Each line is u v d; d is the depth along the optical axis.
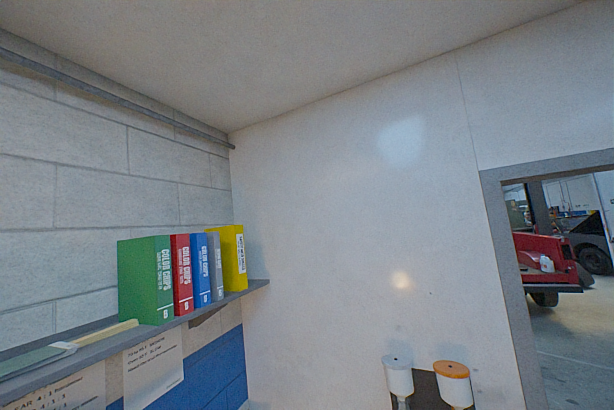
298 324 1.143
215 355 1.104
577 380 2.488
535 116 0.790
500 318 0.805
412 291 0.929
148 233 0.907
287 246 1.192
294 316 1.155
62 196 0.696
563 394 2.326
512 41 0.828
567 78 0.760
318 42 0.800
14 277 0.591
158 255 0.693
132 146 0.901
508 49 0.831
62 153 0.711
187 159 1.126
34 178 0.649
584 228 6.414
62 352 0.522
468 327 0.843
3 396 0.407
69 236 0.697
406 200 0.955
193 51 0.780
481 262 0.836
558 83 0.769
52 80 0.715
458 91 0.893
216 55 0.807
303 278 1.143
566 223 11.750
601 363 2.703
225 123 1.287
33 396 0.589
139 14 0.637
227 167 1.377
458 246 0.868
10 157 0.615
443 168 0.902
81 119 0.767
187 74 0.883
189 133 1.160
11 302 0.580
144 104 0.971
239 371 1.225
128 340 0.588
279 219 1.221
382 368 0.964
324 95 1.122
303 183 1.169
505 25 0.816
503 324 0.800
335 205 1.089
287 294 1.178
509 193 19.173
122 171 0.856
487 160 0.843
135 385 0.791
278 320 1.194
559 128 0.762
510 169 0.808
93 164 0.778
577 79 0.749
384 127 1.008
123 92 0.901
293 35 0.760
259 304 1.251
